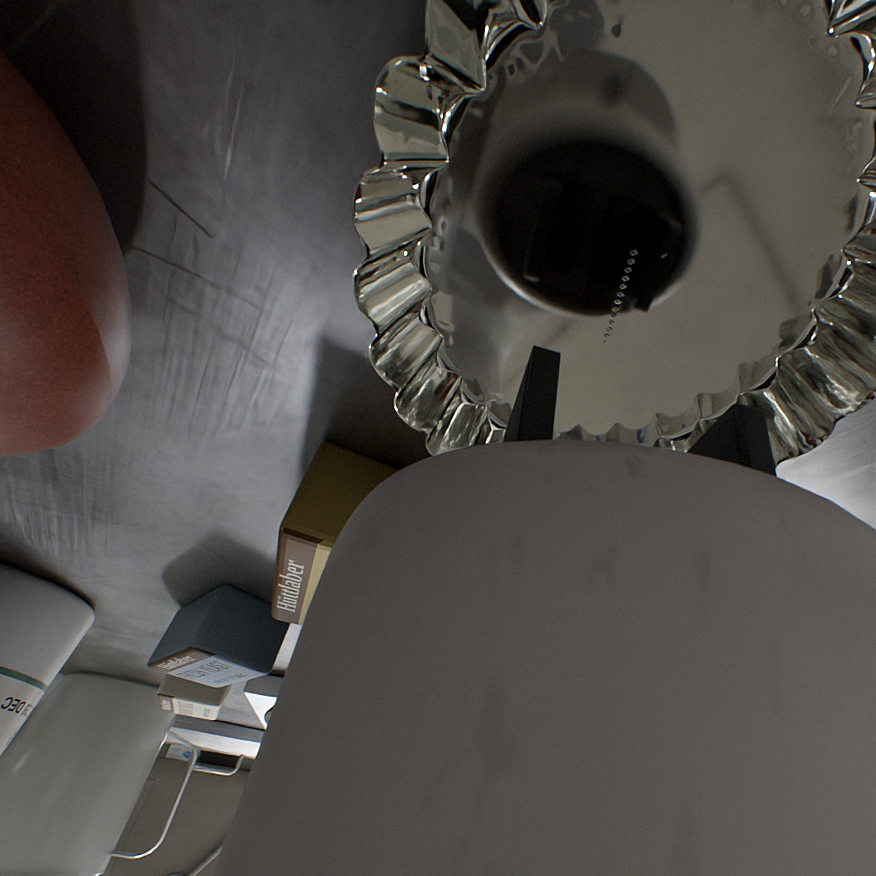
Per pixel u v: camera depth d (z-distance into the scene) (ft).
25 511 0.568
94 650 1.084
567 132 0.216
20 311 0.186
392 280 0.259
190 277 0.298
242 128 0.230
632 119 0.210
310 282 0.293
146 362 0.358
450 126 0.218
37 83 0.223
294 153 0.237
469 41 0.182
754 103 0.202
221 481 0.480
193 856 2.533
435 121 0.211
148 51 0.210
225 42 0.205
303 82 0.214
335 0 0.191
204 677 0.749
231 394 0.378
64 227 0.192
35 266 0.185
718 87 0.199
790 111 0.203
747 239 0.246
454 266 0.272
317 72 0.210
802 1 0.177
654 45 0.190
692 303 0.277
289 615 0.484
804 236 0.243
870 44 0.183
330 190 0.249
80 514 0.562
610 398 0.341
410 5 0.191
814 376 0.284
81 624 0.794
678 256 0.256
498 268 0.271
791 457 0.299
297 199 0.254
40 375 0.210
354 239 0.269
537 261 0.265
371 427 0.395
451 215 0.250
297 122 0.226
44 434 0.247
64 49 0.212
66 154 0.196
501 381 0.337
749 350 0.299
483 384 0.341
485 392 0.347
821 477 0.396
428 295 0.288
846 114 0.202
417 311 0.291
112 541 0.614
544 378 0.182
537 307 0.288
